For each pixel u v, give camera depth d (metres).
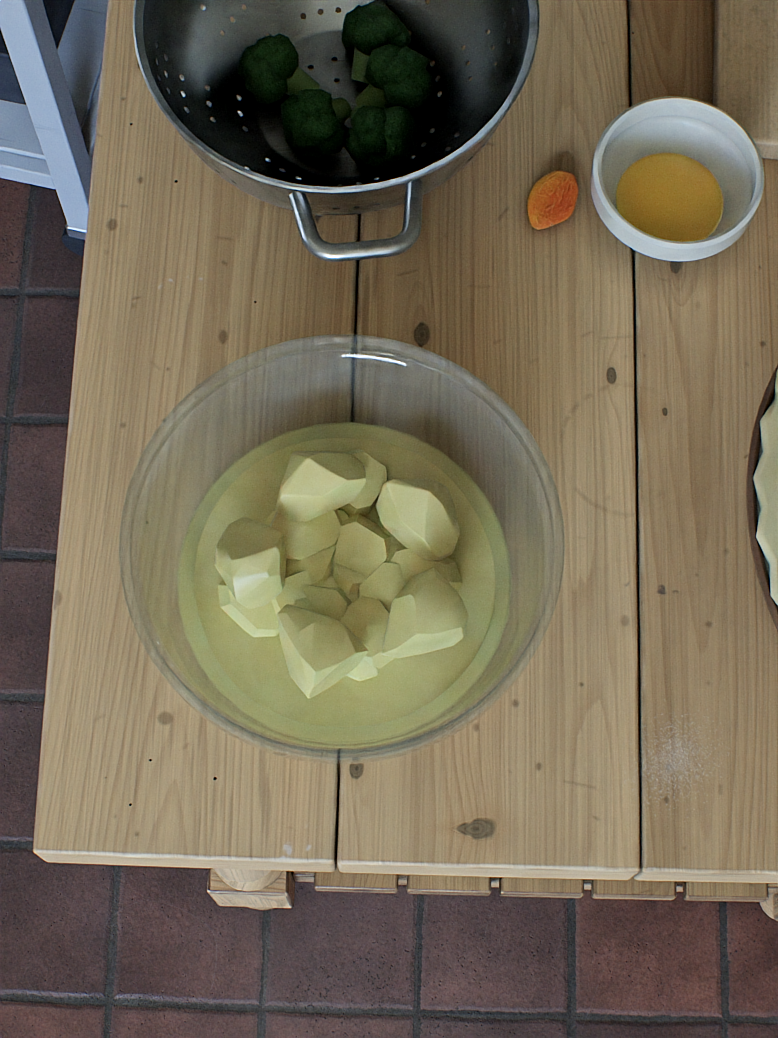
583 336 1.149
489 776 1.064
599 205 1.117
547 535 1.109
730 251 1.168
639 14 1.222
